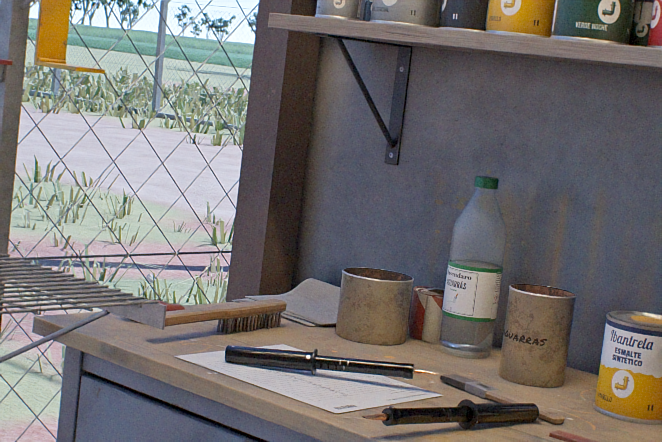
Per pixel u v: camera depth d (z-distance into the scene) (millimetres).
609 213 2022
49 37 1524
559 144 2080
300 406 1648
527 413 1689
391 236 2304
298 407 1642
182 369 1764
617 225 2014
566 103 2071
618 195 2012
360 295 2056
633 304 1997
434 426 1629
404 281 2064
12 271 1753
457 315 2037
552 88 2087
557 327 1899
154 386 1856
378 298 2051
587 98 2046
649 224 1978
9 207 1887
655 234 1972
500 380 1921
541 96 2101
